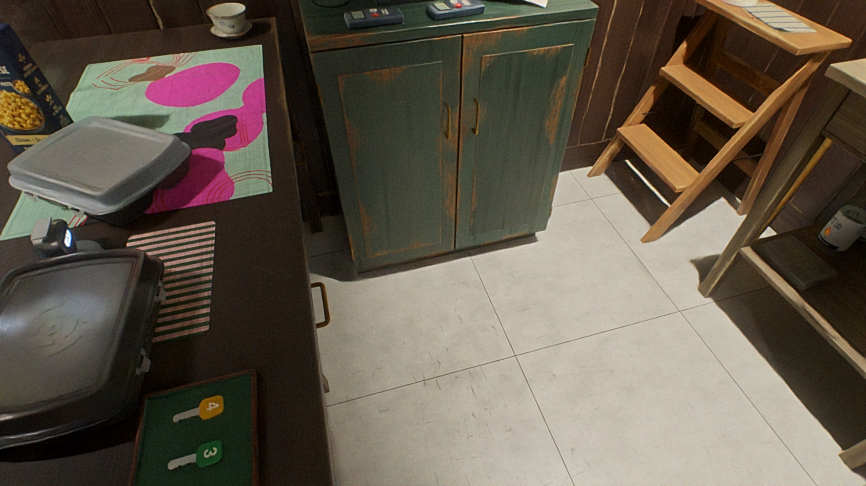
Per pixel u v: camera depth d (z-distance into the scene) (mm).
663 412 1303
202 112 933
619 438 1254
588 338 1472
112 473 462
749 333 1481
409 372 1393
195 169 804
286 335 573
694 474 1189
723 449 1232
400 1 1150
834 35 1329
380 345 1457
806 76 1369
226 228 704
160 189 767
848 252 1382
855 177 1482
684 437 1254
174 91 993
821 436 1254
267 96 980
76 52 1131
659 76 1767
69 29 1191
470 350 1444
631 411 1306
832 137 1078
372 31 1040
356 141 1214
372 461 1216
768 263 1353
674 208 1656
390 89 1138
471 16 1099
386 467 1205
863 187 1402
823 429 1267
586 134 1947
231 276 639
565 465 1206
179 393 515
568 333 1485
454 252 1723
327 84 1087
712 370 1392
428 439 1255
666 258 1706
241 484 450
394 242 1521
